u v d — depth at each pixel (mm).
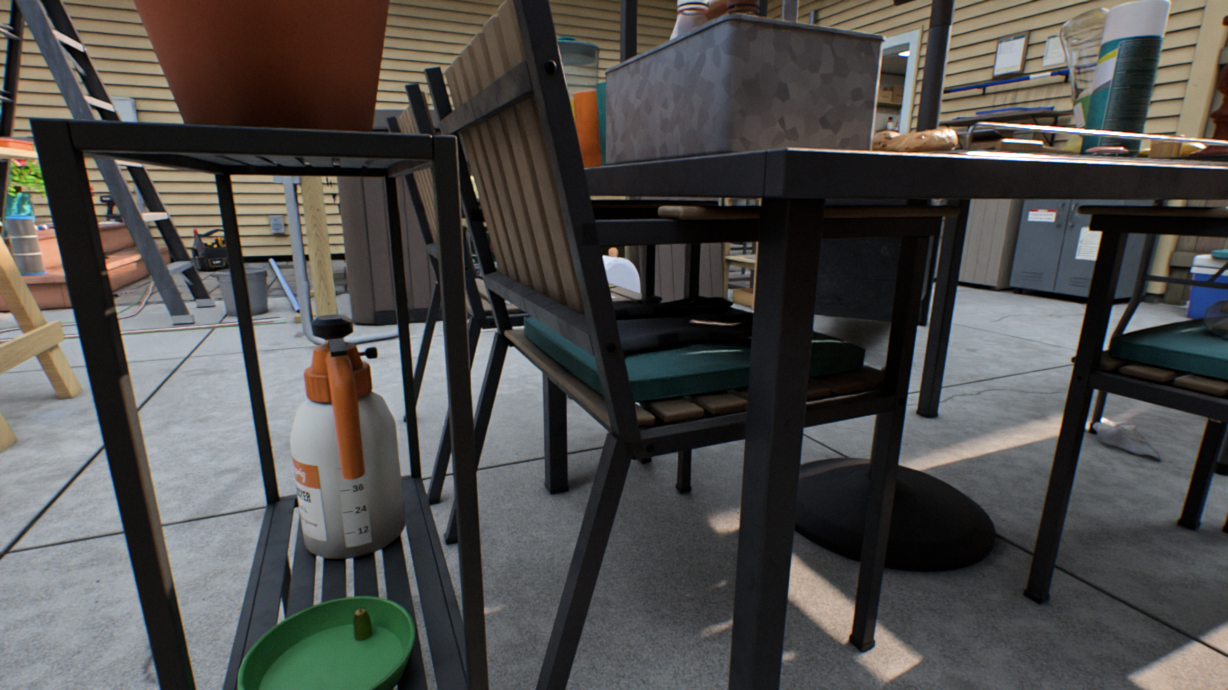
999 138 835
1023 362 2524
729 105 570
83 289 334
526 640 936
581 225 571
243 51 379
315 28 393
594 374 768
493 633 951
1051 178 616
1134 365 913
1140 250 3808
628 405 640
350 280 3110
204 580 1077
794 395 609
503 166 824
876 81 632
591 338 625
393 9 5901
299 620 600
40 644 922
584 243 576
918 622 981
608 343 613
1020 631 962
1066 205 3906
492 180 923
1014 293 4307
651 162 682
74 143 318
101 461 1549
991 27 4731
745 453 653
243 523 1263
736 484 1445
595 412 723
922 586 1071
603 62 6870
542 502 1356
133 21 5136
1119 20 739
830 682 859
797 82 593
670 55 649
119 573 1095
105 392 349
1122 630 965
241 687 509
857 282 2471
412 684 552
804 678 866
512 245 925
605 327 607
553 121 537
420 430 1763
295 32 386
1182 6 3663
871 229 722
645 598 1035
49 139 313
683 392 749
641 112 723
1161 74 3791
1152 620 989
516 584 1071
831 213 674
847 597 1041
